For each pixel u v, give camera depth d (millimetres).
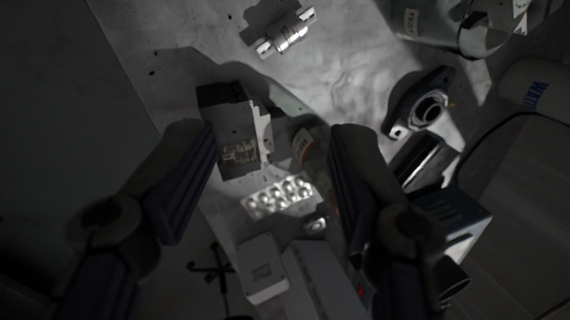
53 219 1258
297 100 300
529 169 548
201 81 249
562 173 493
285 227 448
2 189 1090
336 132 71
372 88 328
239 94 236
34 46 852
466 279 438
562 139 477
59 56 890
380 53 301
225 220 382
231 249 432
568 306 603
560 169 494
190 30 220
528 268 619
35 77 902
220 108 216
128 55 216
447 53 337
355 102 332
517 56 389
